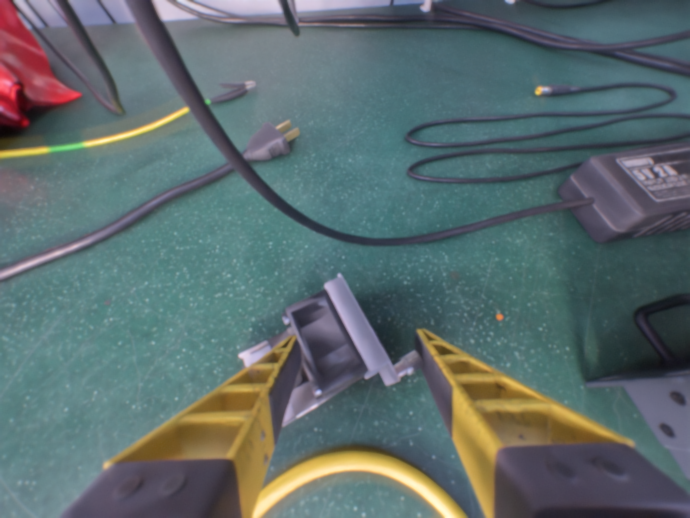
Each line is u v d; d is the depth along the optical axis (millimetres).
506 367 141
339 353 106
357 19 337
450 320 153
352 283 165
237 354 145
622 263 170
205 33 326
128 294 162
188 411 76
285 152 217
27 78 238
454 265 170
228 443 74
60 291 164
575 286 162
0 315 157
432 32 323
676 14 336
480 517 113
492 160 216
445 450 124
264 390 84
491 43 308
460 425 78
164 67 60
